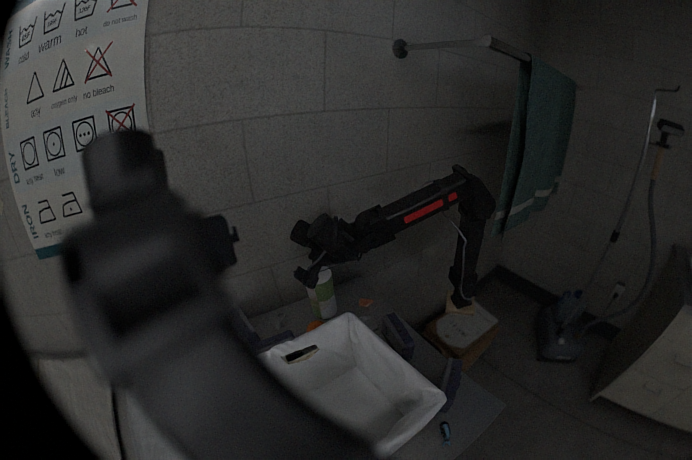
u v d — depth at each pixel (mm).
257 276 576
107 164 73
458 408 376
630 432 393
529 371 1053
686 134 711
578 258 1331
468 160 1066
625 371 610
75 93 171
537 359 1104
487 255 1617
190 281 60
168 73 323
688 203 730
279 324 547
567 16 1106
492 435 705
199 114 393
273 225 576
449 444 288
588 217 1262
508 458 555
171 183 383
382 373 378
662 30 679
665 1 594
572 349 949
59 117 148
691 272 550
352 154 675
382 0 577
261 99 475
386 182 789
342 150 651
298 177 589
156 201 64
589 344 1129
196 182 423
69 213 191
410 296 1114
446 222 1102
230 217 495
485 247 1536
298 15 461
